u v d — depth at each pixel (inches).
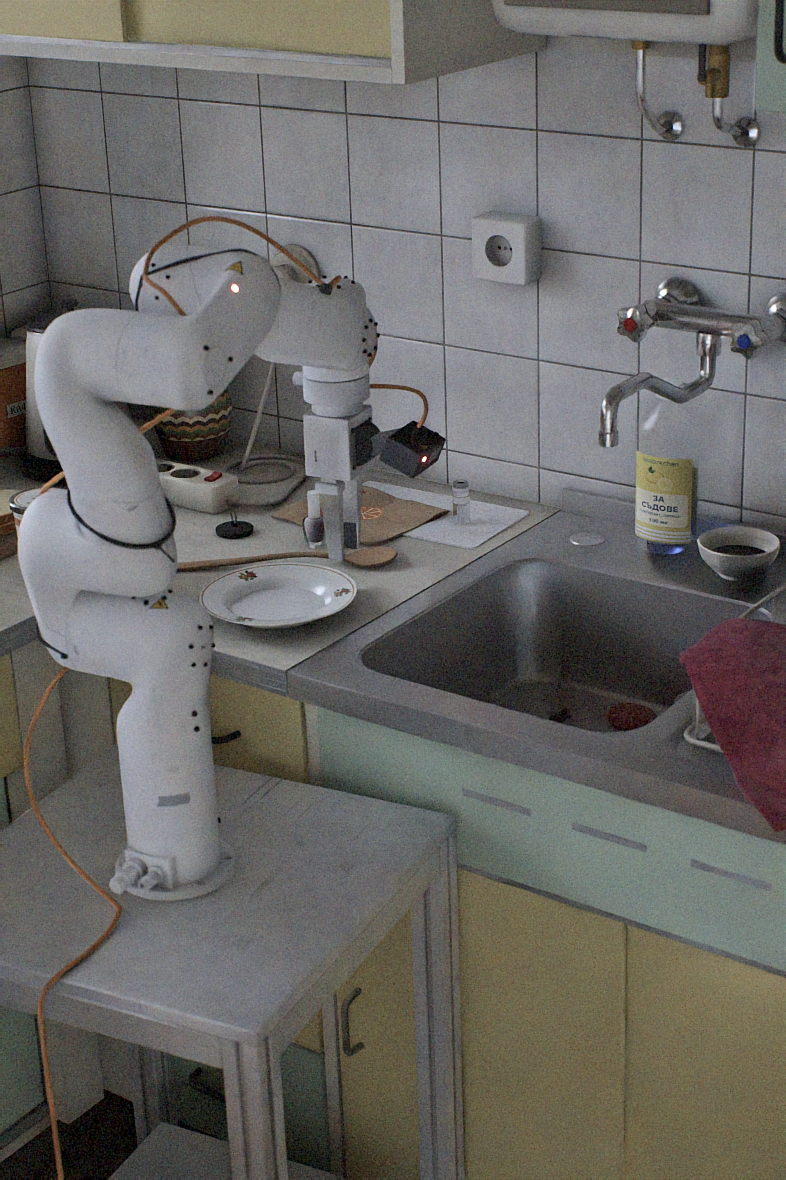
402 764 87.04
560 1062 87.85
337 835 84.36
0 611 95.05
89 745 99.27
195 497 106.43
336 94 104.93
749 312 94.96
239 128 109.58
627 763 78.76
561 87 96.85
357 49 89.72
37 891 81.00
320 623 92.44
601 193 97.53
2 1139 103.56
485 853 85.90
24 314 121.44
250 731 91.95
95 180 117.33
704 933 80.25
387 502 106.48
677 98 93.40
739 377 96.46
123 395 71.88
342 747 88.88
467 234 103.02
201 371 70.49
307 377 87.89
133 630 76.44
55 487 99.14
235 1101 73.26
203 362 70.50
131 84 113.14
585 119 96.67
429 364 107.33
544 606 99.51
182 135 112.18
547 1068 88.46
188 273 73.79
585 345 101.05
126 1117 112.48
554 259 100.41
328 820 85.57
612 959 84.00
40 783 98.58
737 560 93.92
